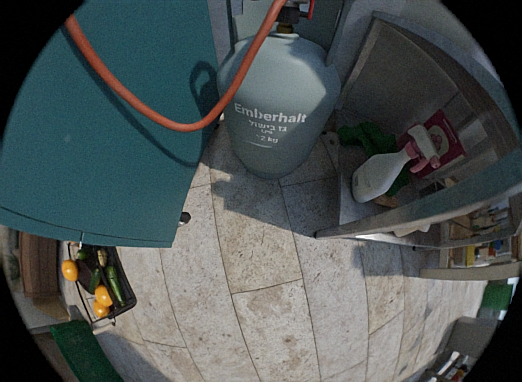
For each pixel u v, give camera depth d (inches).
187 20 5.39
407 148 7.35
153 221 11.53
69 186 3.22
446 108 8.13
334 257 19.68
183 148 14.12
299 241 20.31
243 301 17.80
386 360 12.25
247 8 5.29
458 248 11.31
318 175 23.20
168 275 18.25
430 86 7.61
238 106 9.75
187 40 7.19
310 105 8.73
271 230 20.68
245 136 13.03
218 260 19.32
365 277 18.66
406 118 15.37
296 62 6.69
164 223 13.36
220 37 11.62
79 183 3.88
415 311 15.47
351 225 11.45
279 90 7.92
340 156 16.59
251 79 7.77
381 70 10.69
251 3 4.89
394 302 16.87
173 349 14.22
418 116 13.47
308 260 19.58
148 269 18.23
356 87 15.20
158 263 18.66
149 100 7.36
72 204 3.52
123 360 10.35
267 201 21.81
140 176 9.04
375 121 19.86
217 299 17.72
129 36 2.58
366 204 14.92
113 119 5.10
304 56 6.53
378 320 16.10
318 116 10.05
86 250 13.76
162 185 12.12
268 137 12.03
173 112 10.59
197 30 7.27
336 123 18.63
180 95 10.49
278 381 13.04
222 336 15.94
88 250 14.49
